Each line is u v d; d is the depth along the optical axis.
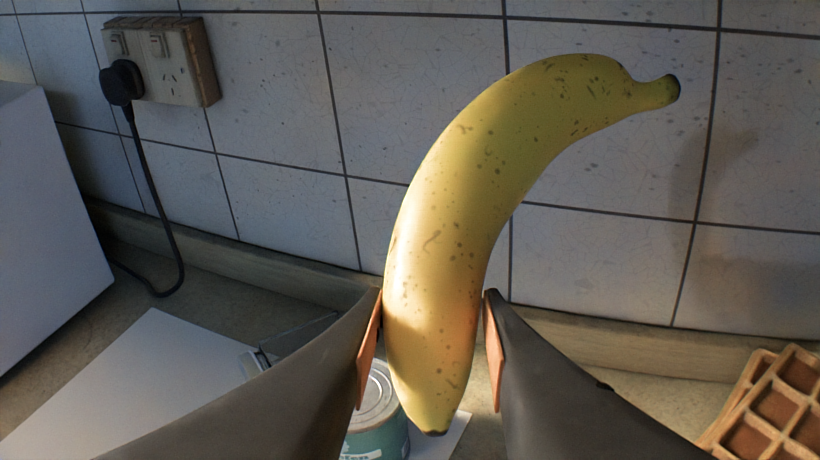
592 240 0.459
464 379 0.164
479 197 0.182
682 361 0.438
